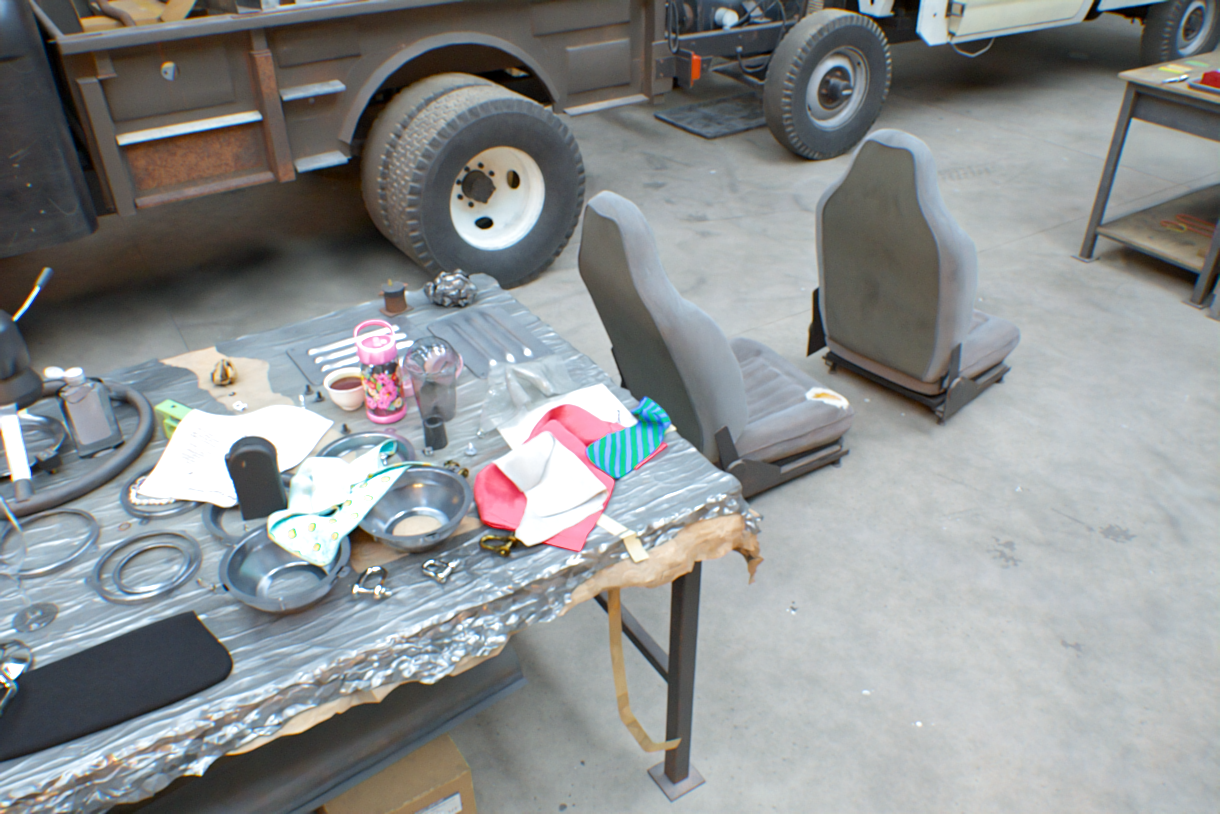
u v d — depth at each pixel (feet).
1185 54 21.625
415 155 11.290
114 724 3.759
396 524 4.791
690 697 6.031
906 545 8.528
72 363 11.312
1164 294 12.675
